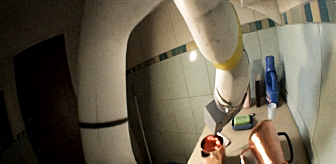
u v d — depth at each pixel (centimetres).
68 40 128.7
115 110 14.9
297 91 31.0
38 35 81.0
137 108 136.4
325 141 8.2
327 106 9.3
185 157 122.6
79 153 128.1
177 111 110.3
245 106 62.9
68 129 120.4
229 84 21.0
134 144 169.7
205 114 32.3
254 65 64.5
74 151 121.8
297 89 30.9
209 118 30.3
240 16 61.3
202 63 84.9
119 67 15.8
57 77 113.6
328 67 8.6
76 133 131.1
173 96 108.0
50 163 82.1
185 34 85.7
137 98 139.5
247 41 63.3
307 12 14.1
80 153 129.5
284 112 41.6
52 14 99.1
